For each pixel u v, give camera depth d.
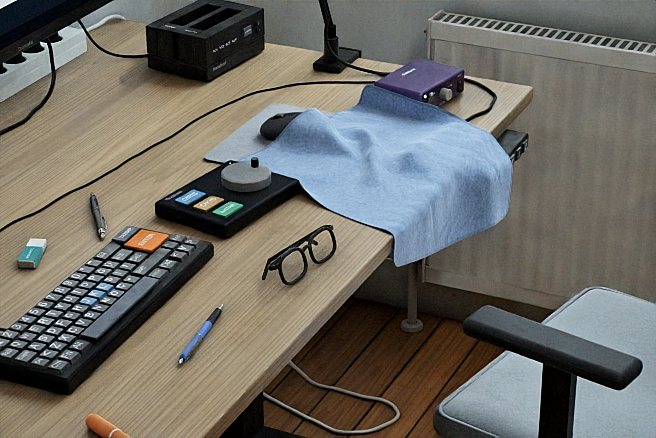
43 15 2.400
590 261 3.042
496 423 2.191
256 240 2.114
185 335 1.900
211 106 2.518
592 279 3.056
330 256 2.066
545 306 3.126
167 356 1.858
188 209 2.147
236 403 1.777
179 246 2.052
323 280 2.017
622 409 2.205
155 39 2.621
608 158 2.943
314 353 3.234
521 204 3.061
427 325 3.329
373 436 2.973
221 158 2.335
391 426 3.001
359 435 2.976
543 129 2.976
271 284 2.008
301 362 3.204
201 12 2.709
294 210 2.192
